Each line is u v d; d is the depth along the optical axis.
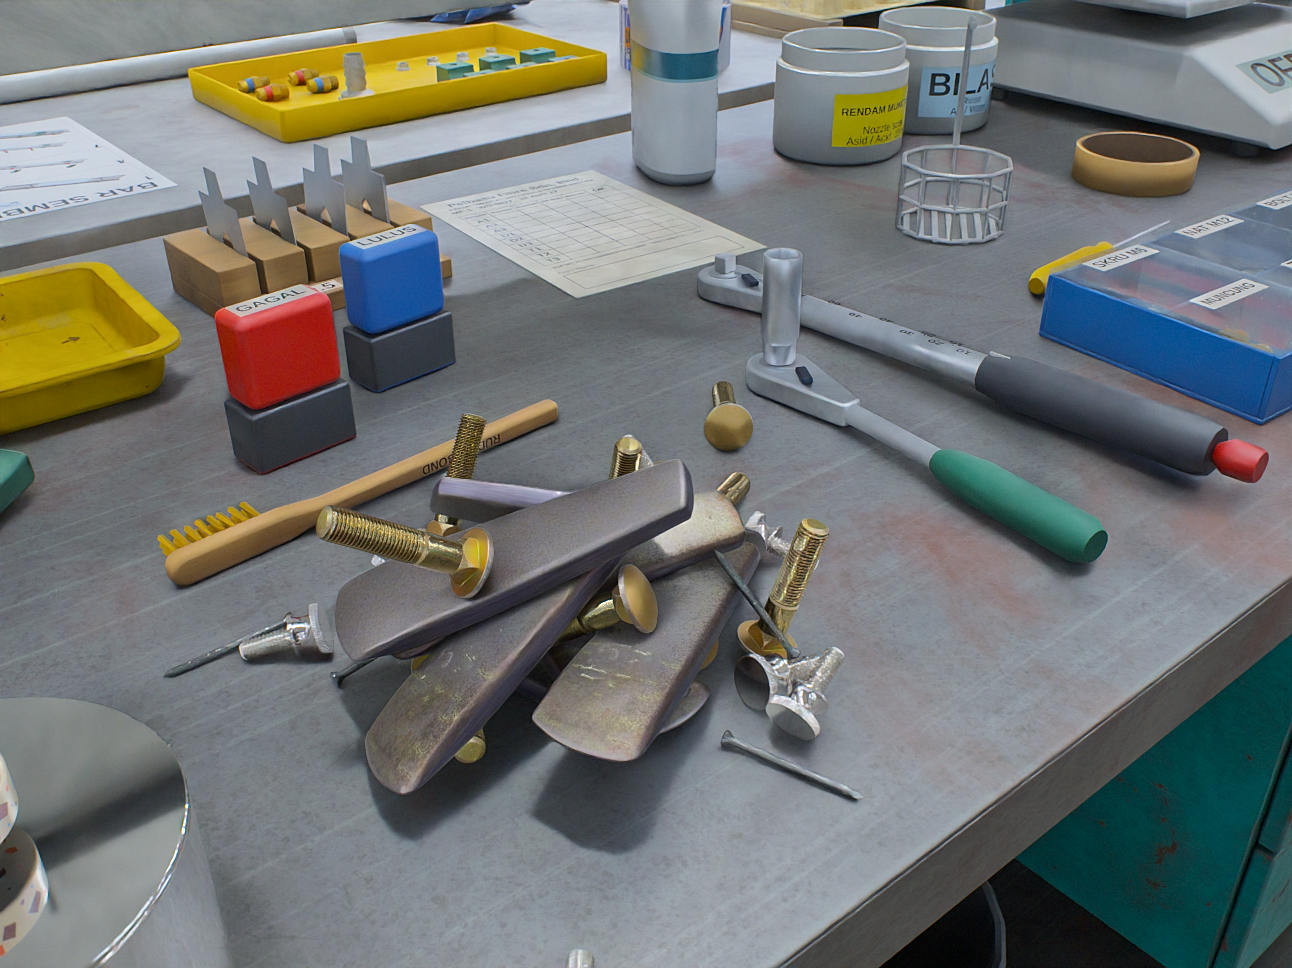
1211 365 0.607
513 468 0.564
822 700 0.403
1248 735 0.856
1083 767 0.424
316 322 0.550
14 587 0.485
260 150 1.007
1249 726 0.853
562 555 0.390
